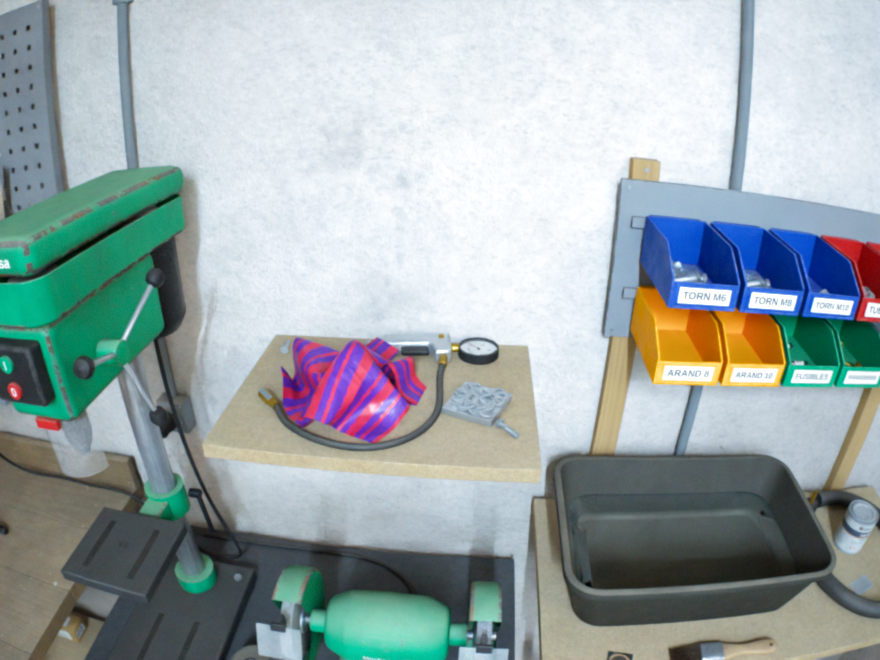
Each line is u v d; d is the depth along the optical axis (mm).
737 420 1009
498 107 814
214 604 1004
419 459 712
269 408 810
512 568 1153
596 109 798
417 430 751
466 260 928
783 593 724
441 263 934
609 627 806
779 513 894
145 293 701
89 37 799
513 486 1124
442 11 756
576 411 1033
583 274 917
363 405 774
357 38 785
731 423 1013
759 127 770
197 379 1088
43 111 819
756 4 680
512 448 730
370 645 794
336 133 855
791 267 707
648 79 766
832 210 775
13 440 1204
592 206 866
